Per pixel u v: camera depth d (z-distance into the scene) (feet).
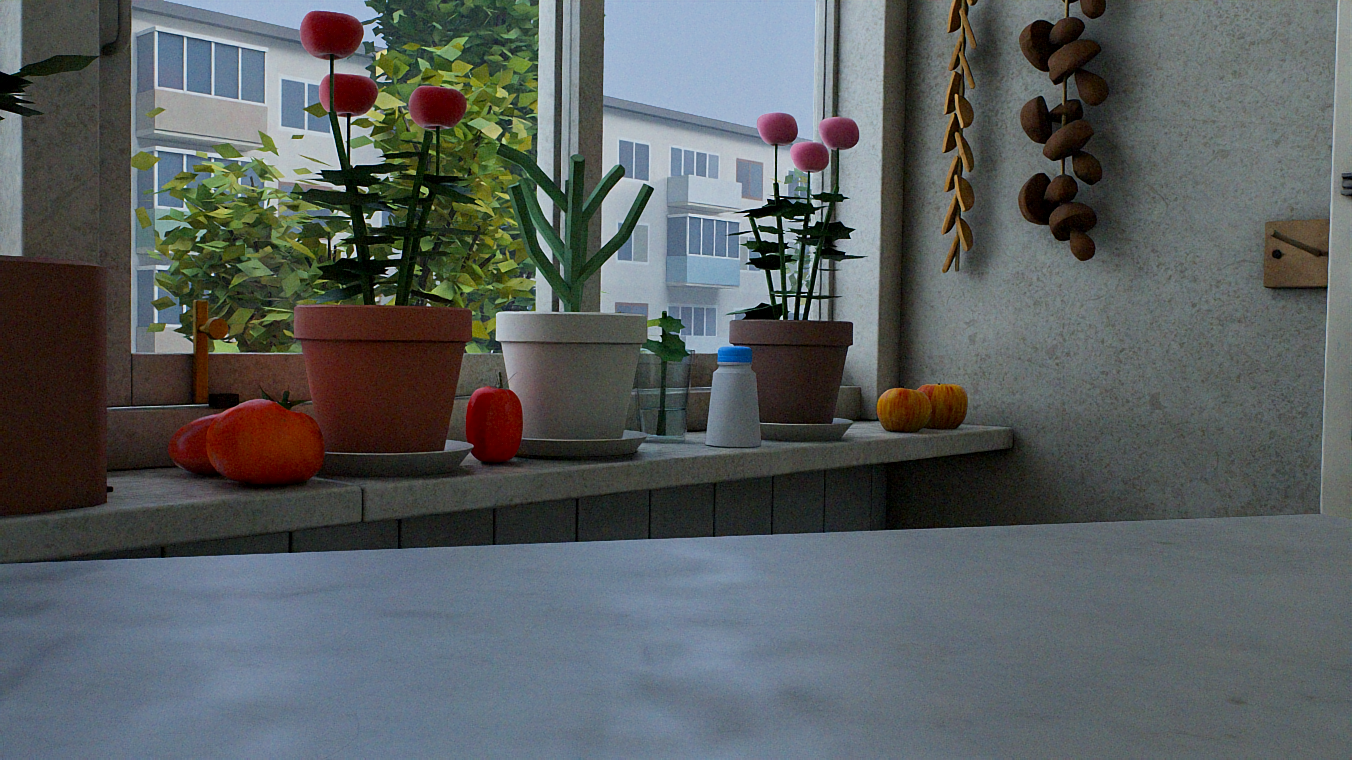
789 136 4.707
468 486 3.400
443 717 1.030
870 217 6.005
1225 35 5.068
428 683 1.129
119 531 2.700
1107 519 5.435
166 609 1.409
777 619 1.409
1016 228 5.704
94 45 3.228
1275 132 4.945
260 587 1.538
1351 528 2.193
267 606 1.433
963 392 5.496
